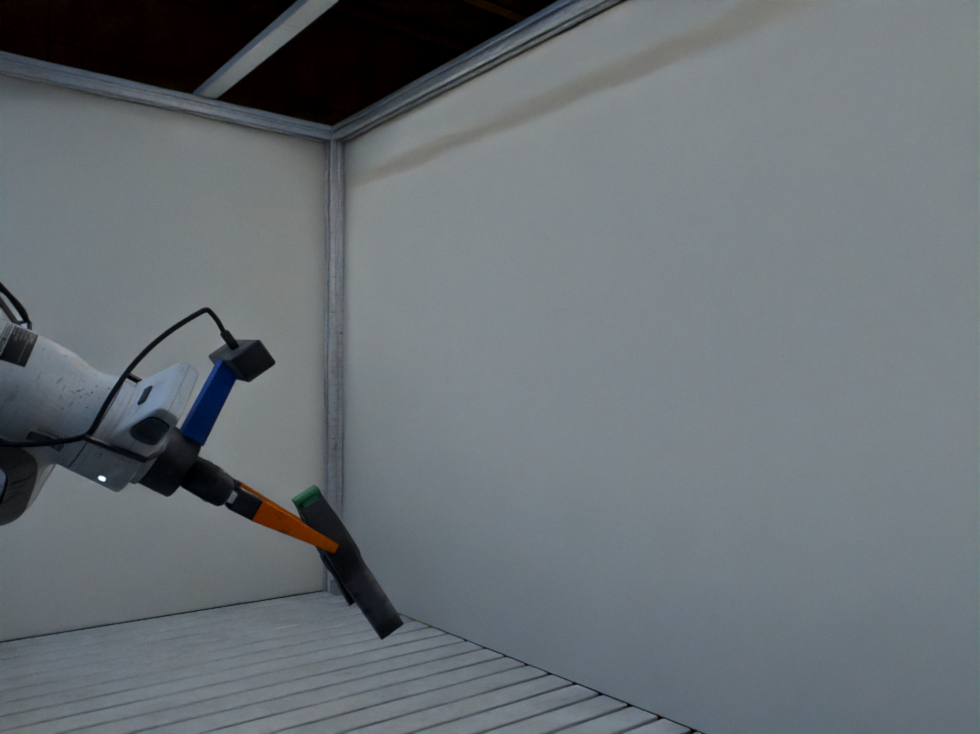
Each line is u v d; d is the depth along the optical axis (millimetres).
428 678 1189
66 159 1443
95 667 1235
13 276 1388
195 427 734
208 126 1600
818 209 890
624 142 1116
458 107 1424
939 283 790
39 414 650
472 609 1365
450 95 1444
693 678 1009
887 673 822
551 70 1236
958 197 778
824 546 877
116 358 1486
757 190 951
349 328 1718
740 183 969
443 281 1450
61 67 1414
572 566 1180
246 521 1629
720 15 996
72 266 1445
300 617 1516
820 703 878
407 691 1136
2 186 1381
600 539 1137
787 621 910
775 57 936
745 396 958
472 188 1387
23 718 1039
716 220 995
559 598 1200
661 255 1061
